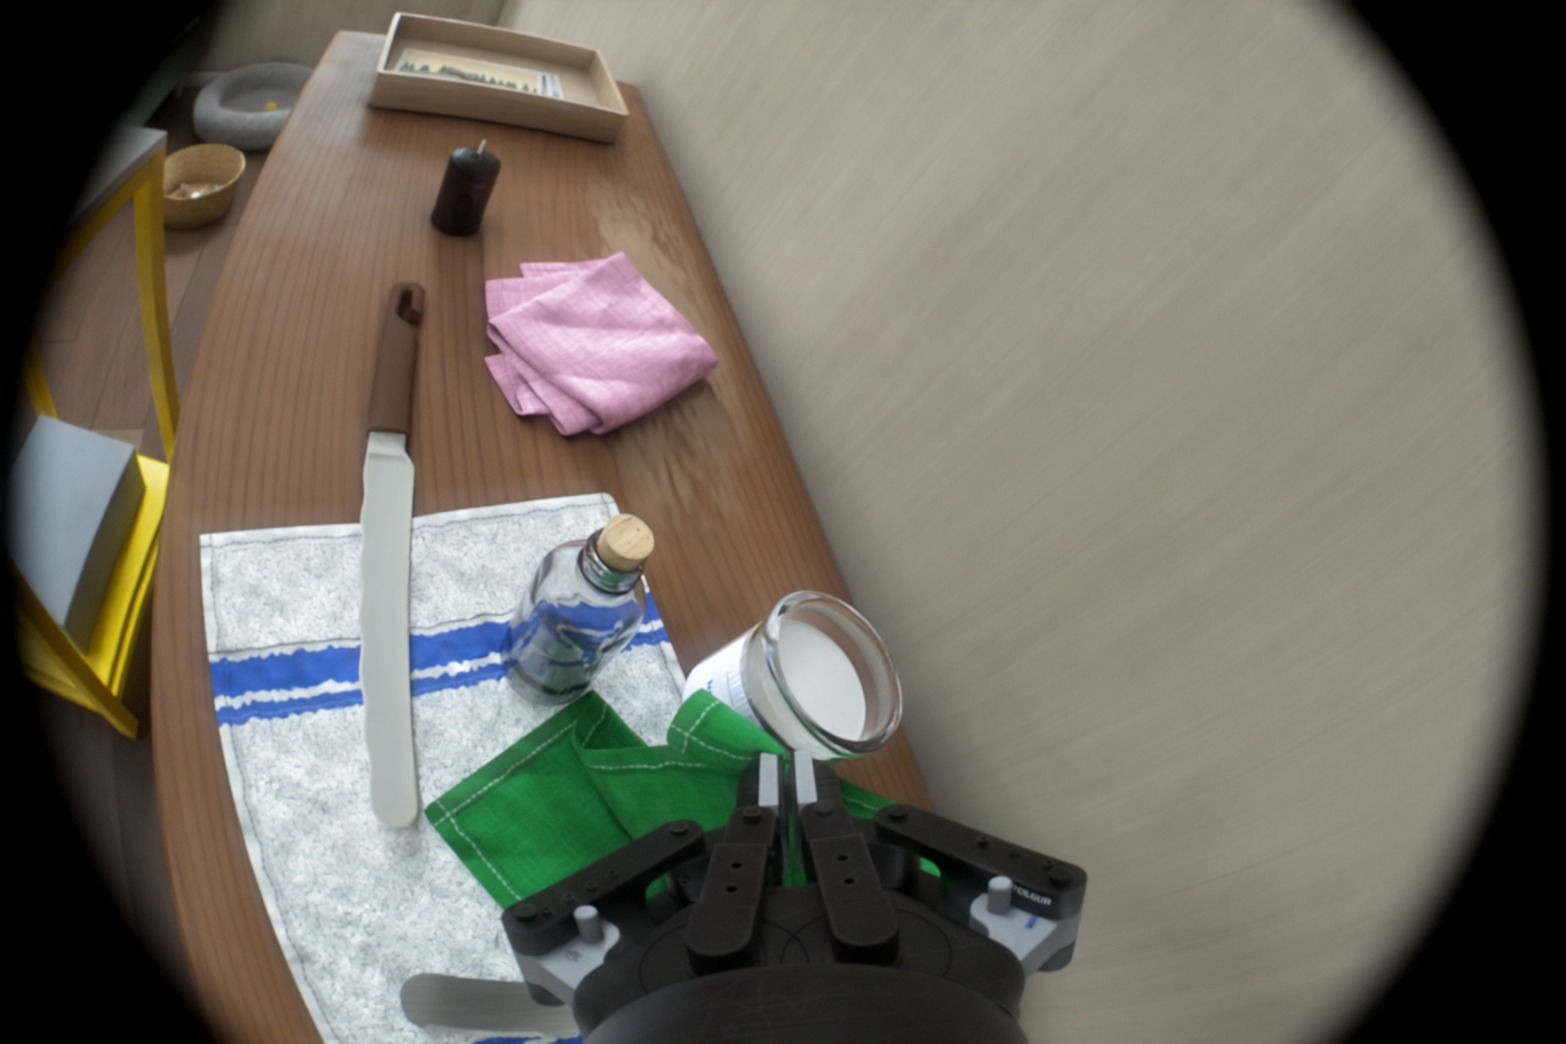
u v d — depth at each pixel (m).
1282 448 0.203
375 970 0.162
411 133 0.409
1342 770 0.174
